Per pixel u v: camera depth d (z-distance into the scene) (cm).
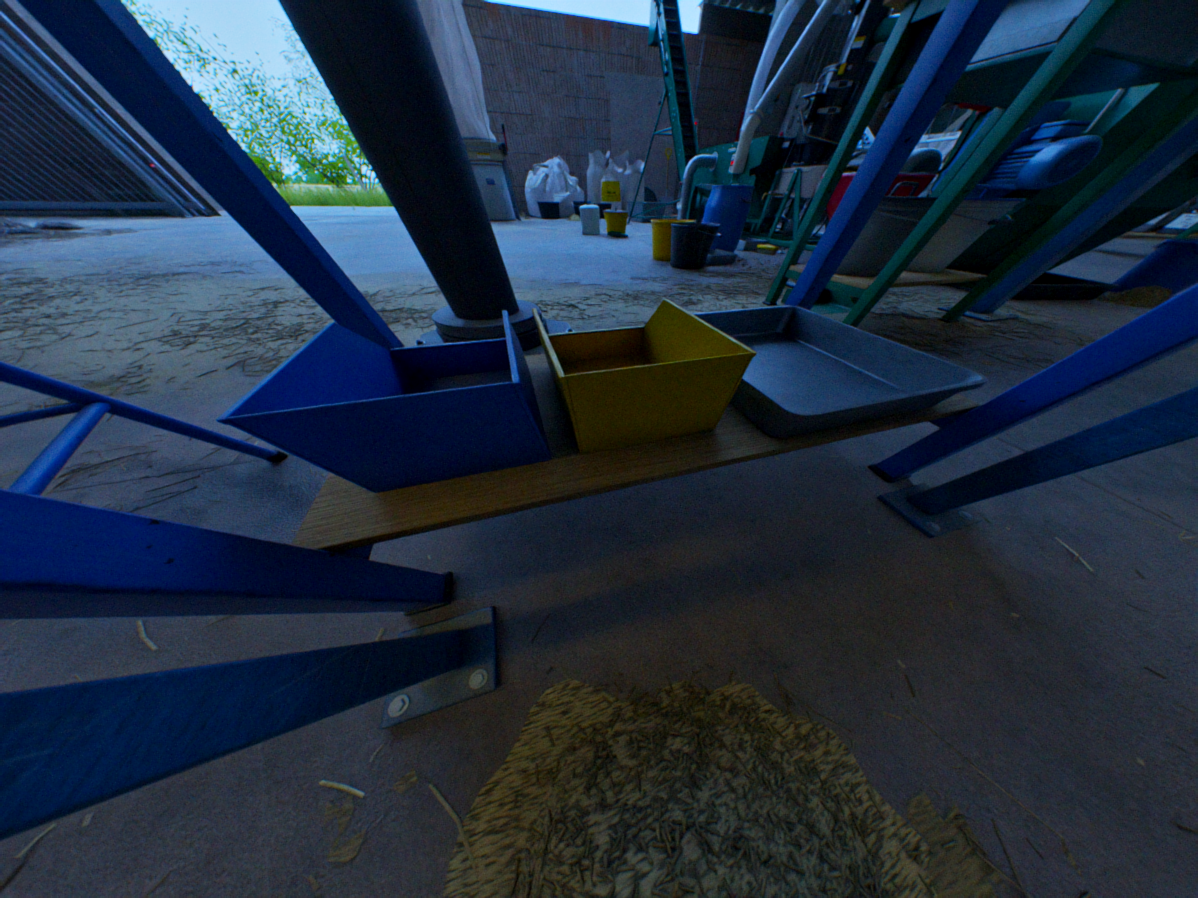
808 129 195.9
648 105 474.6
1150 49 56.0
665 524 40.9
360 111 40.2
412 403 17.5
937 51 29.5
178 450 51.0
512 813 21.5
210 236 268.3
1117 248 287.6
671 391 23.6
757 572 35.8
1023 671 28.6
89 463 47.6
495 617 31.3
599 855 17.4
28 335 87.3
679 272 172.3
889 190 150.2
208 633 30.2
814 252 47.4
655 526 40.6
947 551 38.3
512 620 31.5
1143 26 52.6
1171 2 50.7
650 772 21.3
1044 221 126.0
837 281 93.9
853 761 23.9
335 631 30.5
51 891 19.1
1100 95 99.9
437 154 45.2
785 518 41.9
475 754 24.0
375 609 25.8
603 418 24.2
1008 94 72.9
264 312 106.9
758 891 16.0
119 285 133.3
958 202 65.9
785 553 37.8
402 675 20.2
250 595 15.3
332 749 24.1
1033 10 52.5
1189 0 51.2
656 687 27.4
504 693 26.9
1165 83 88.8
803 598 33.6
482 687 26.4
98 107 344.7
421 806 21.9
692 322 29.0
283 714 13.0
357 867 19.9
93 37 17.7
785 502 44.1
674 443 30.0
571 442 29.9
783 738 24.7
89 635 29.9
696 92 475.8
